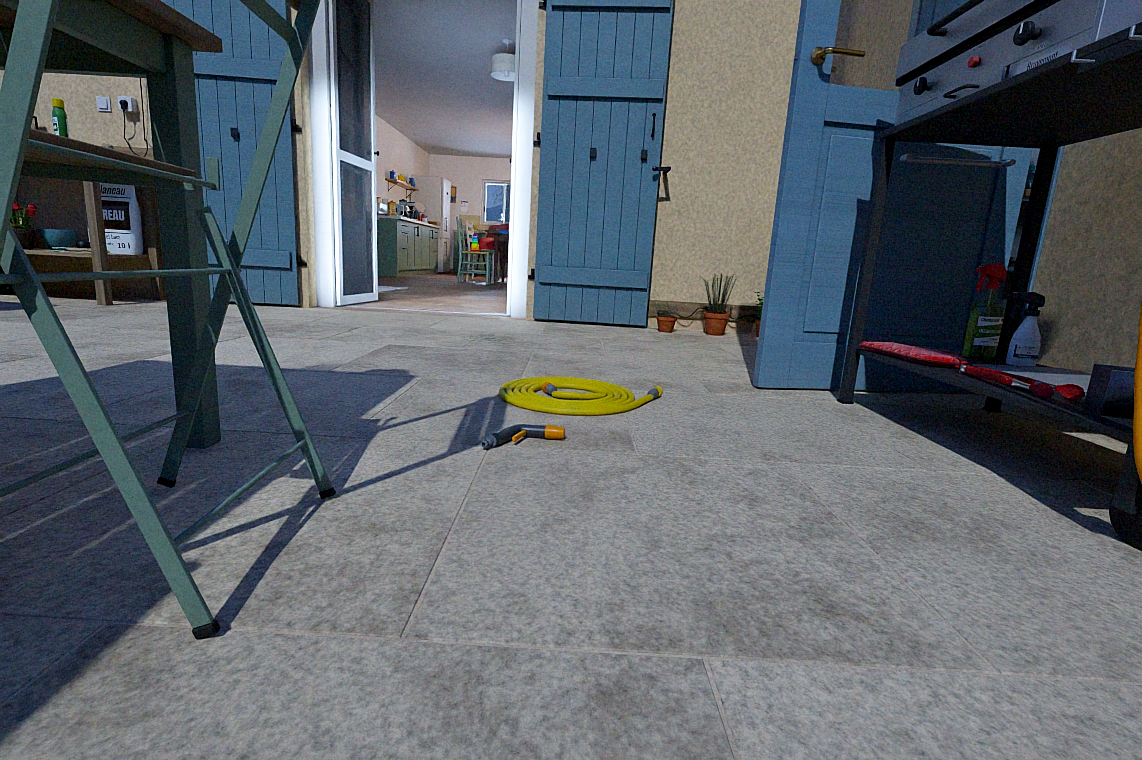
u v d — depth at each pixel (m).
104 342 2.048
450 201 12.274
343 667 0.525
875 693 0.530
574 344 2.656
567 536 0.799
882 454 1.254
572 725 0.474
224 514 0.807
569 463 1.089
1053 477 1.166
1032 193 1.620
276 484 0.918
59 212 3.497
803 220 1.767
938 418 1.615
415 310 3.785
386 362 1.974
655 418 1.445
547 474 1.026
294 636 0.563
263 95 3.284
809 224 1.773
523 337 2.795
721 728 0.480
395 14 5.071
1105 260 1.580
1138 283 1.484
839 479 1.085
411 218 9.106
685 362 2.327
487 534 0.792
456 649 0.558
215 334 0.837
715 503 0.941
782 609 0.655
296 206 3.466
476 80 6.845
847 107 1.712
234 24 3.198
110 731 0.444
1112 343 1.545
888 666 0.570
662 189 3.410
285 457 0.782
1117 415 0.961
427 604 0.627
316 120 3.465
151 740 0.438
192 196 0.982
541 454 1.130
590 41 3.188
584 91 3.223
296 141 3.388
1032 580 0.751
